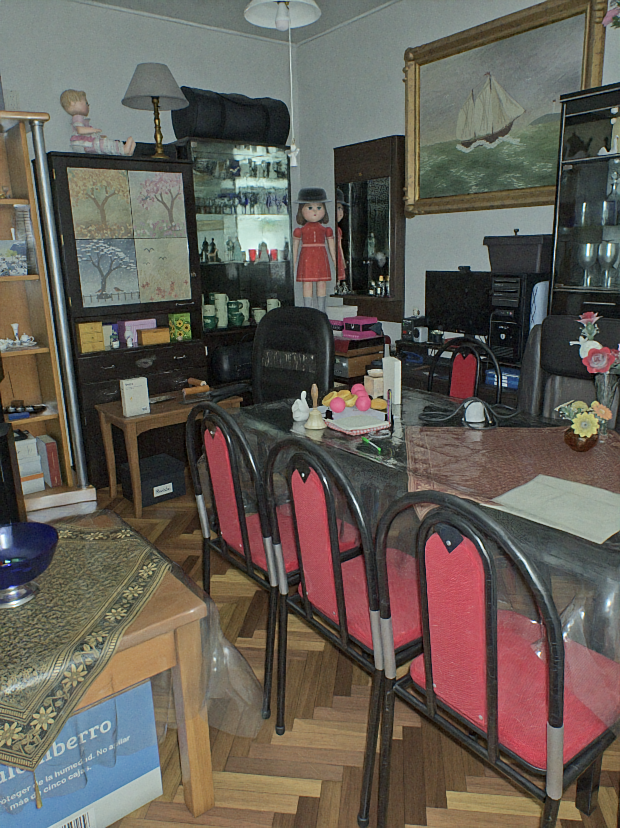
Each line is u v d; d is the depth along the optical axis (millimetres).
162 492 3566
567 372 2505
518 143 3189
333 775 1697
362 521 1328
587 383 2486
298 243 4344
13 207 3415
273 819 1571
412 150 3712
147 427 3312
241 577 2731
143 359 3749
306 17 2464
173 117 3872
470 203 3442
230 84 4182
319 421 2250
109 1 3572
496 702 1151
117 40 3694
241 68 4208
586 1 2771
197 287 3878
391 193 3840
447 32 3425
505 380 2992
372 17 3828
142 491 3480
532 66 3050
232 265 4017
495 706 1153
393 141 3753
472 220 3515
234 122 3850
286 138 4149
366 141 3921
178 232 3741
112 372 3647
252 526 2112
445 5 3404
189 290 3856
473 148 3405
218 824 1562
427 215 3764
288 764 1737
